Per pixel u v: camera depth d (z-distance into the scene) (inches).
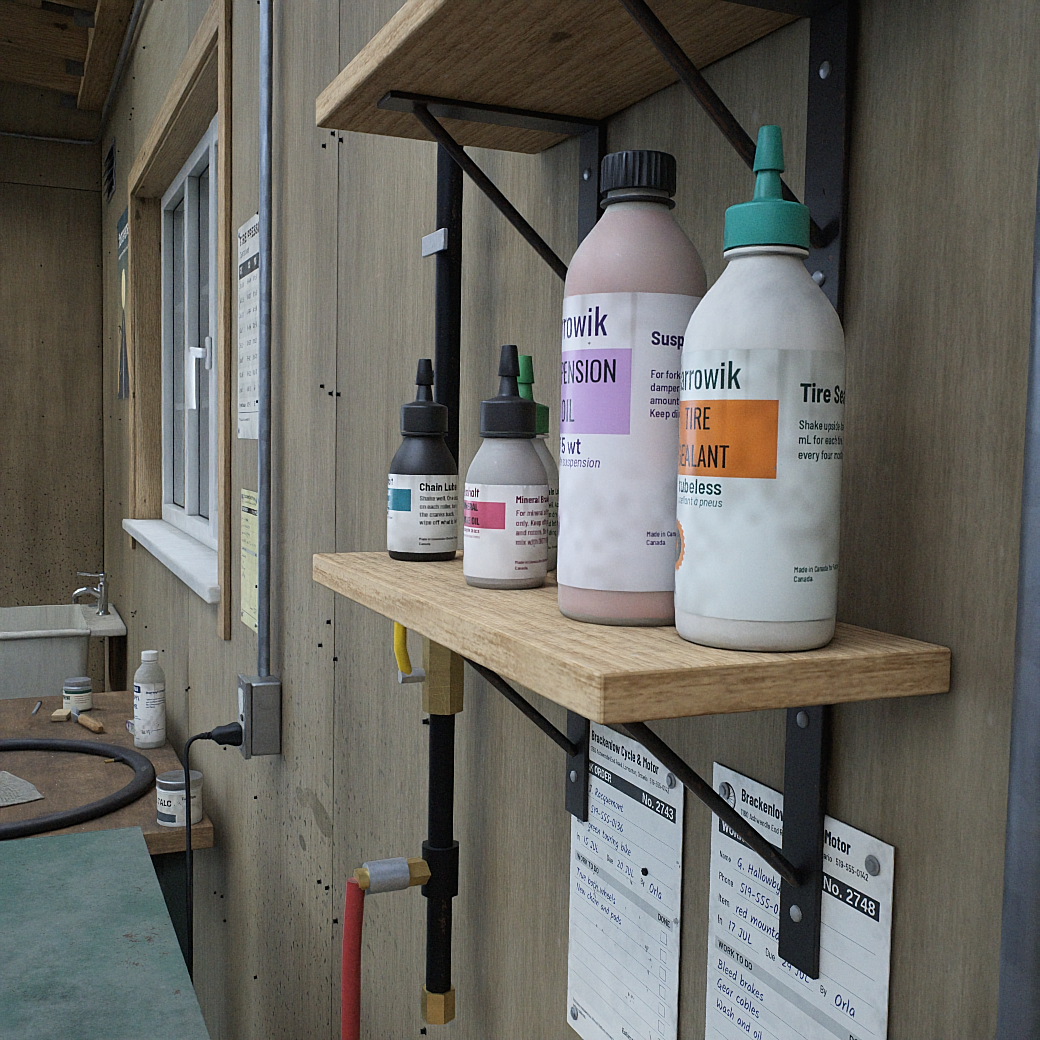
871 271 20.21
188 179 117.30
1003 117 17.50
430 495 29.12
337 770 53.75
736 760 24.12
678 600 18.44
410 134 30.69
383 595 25.04
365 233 48.69
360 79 26.27
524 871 34.19
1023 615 15.80
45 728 104.23
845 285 20.84
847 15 20.38
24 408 179.95
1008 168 17.43
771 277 17.57
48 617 165.74
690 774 20.61
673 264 19.43
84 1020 46.18
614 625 19.90
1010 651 17.48
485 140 31.17
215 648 85.49
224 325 77.87
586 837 30.25
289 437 62.22
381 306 46.71
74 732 103.05
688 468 18.08
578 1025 30.79
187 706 99.36
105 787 87.41
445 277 35.67
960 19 18.27
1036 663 15.66
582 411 19.81
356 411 50.22
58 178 179.65
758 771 23.42
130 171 140.14
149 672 97.79
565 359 20.25
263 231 63.13
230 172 77.34
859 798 20.63
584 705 16.30
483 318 36.71
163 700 98.67
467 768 38.39
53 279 180.35
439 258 35.74
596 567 19.76
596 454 19.66
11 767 92.08
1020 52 17.20
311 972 58.81
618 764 28.62
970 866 18.25
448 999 37.27
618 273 19.41
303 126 58.60
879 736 20.14
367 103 27.89
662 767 26.68
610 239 19.62
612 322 19.40
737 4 21.12
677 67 19.60
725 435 17.47
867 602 20.39
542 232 32.61
